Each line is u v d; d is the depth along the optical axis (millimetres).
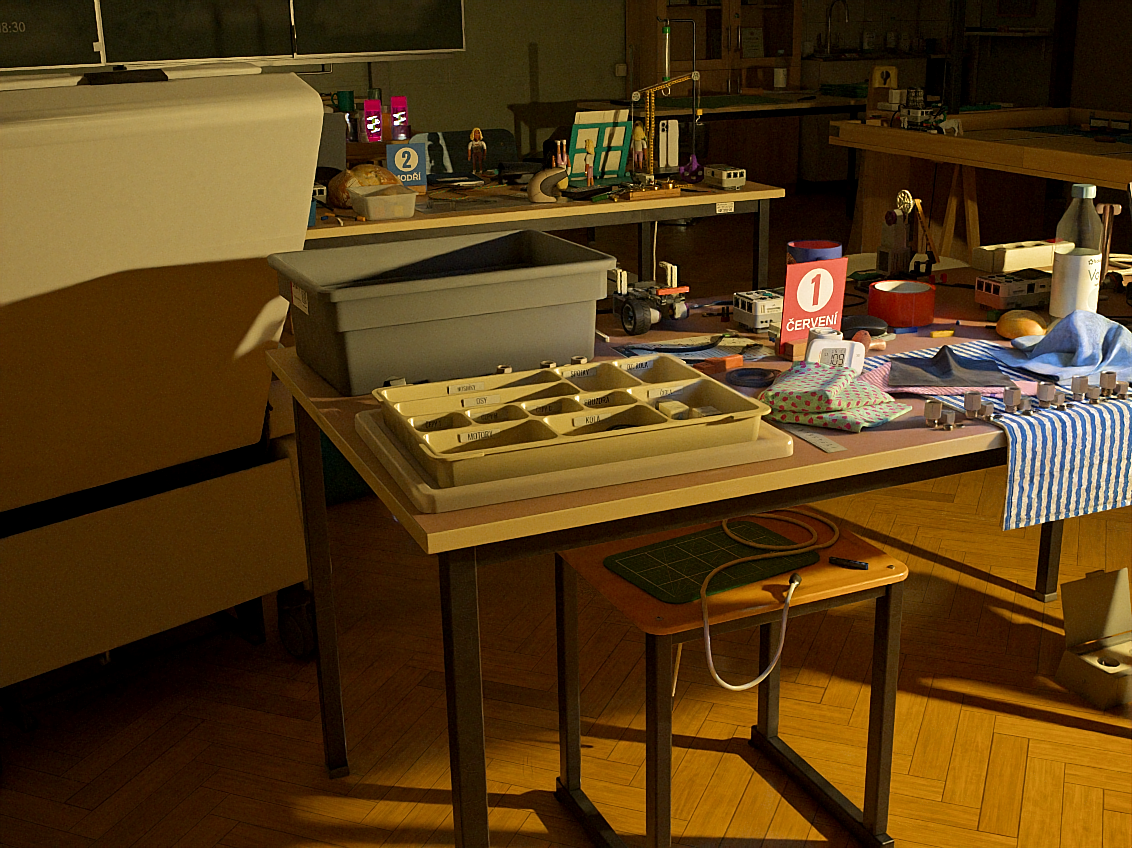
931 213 5328
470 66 7726
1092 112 5056
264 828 2028
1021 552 2969
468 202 3270
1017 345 1850
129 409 2161
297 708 2376
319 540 2031
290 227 2121
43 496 2151
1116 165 3664
